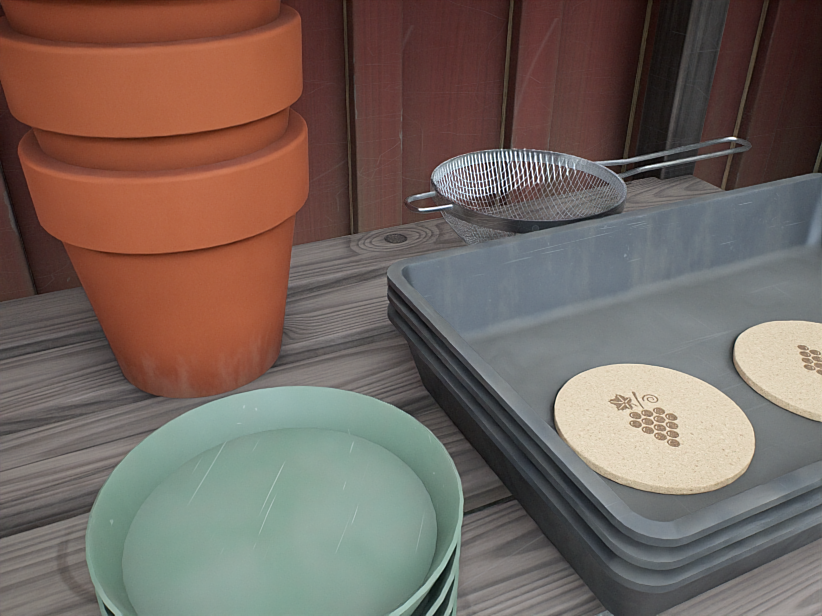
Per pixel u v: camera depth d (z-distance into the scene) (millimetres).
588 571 324
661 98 748
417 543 292
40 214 397
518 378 433
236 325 435
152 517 303
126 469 305
